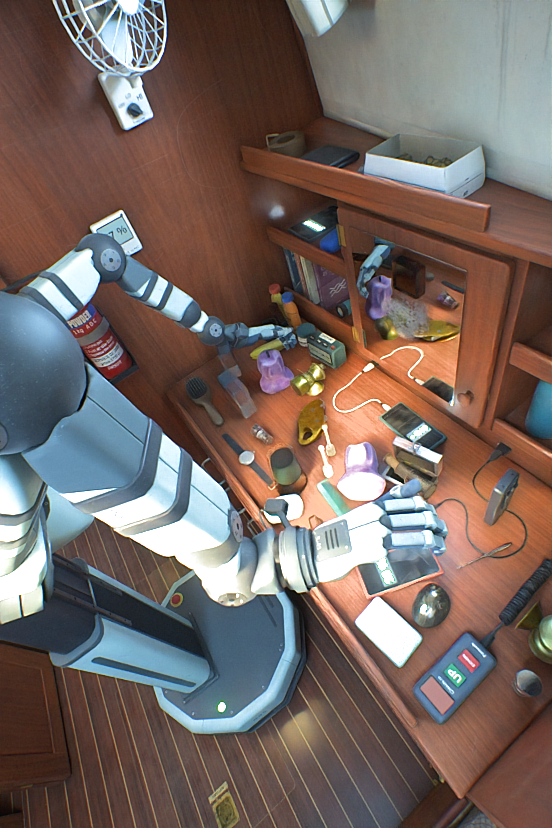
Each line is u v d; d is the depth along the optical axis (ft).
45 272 2.365
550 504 2.531
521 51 1.601
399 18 2.070
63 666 2.556
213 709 3.904
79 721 4.895
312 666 4.612
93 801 4.385
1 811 4.560
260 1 2.814
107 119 2.704
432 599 2.285
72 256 2.382
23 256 2.873
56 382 0.697
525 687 1.879
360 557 1.225
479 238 1.876
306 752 4.156
